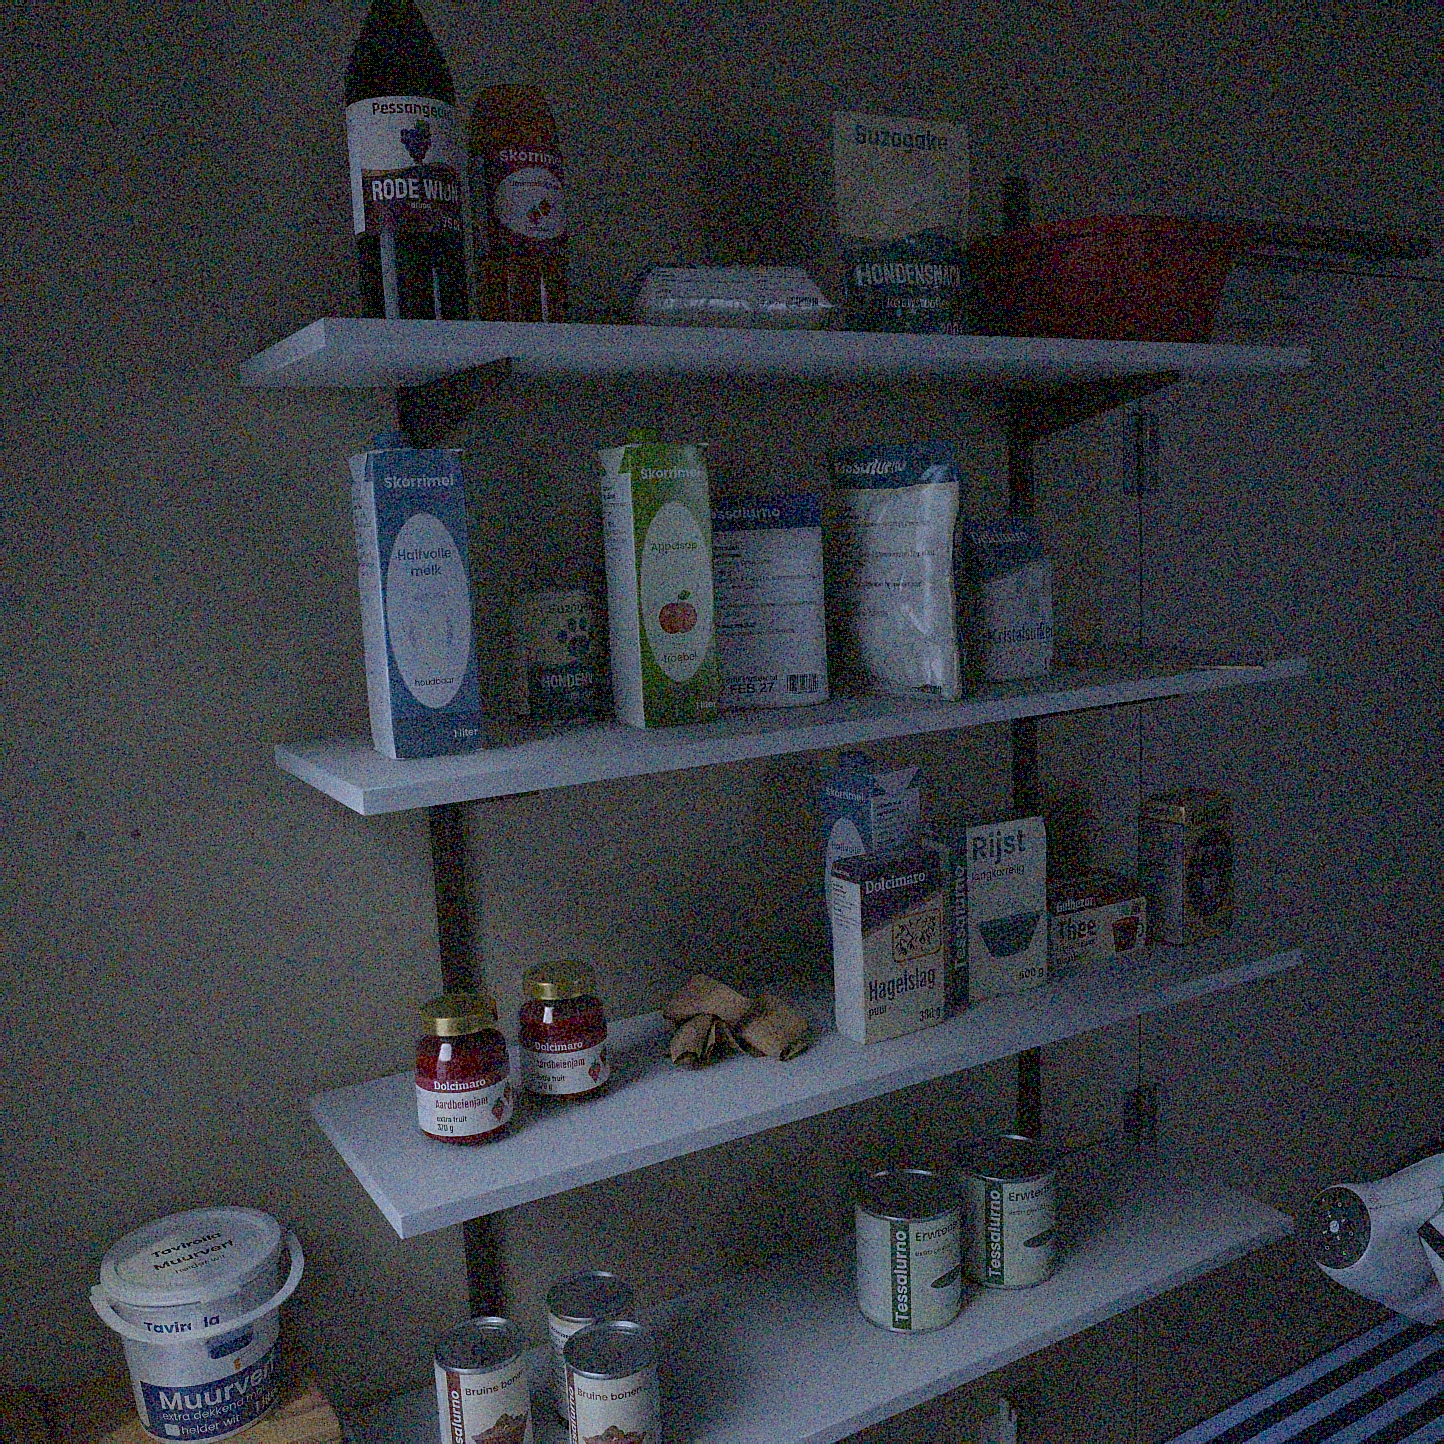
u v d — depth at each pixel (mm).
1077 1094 1654
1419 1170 1185
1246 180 1633
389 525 988
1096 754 1607
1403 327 1812
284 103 1083
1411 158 1785
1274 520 1721
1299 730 1789
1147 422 1575
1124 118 1526
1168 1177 1571
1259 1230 1447
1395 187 1774
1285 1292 1908
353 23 1103
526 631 1136
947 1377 1234
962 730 1502
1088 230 1217
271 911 1147
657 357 1021
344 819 1170
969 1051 1204
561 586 1248
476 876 1236
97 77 1015
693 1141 1069
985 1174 1363
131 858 1087
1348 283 1747
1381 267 1743
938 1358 1257
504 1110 1062
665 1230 1378
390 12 1117
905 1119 1520
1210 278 1300
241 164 1072
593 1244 1338
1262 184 1648
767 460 1341
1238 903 1765
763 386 1304
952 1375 1237
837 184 1184
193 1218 1106
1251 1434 1327
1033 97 1458
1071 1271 1389
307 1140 1183
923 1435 1587
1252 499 1697
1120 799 1636
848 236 1193
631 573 1087
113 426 1047
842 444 1383
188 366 1069
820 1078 1155
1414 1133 2025
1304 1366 1426
